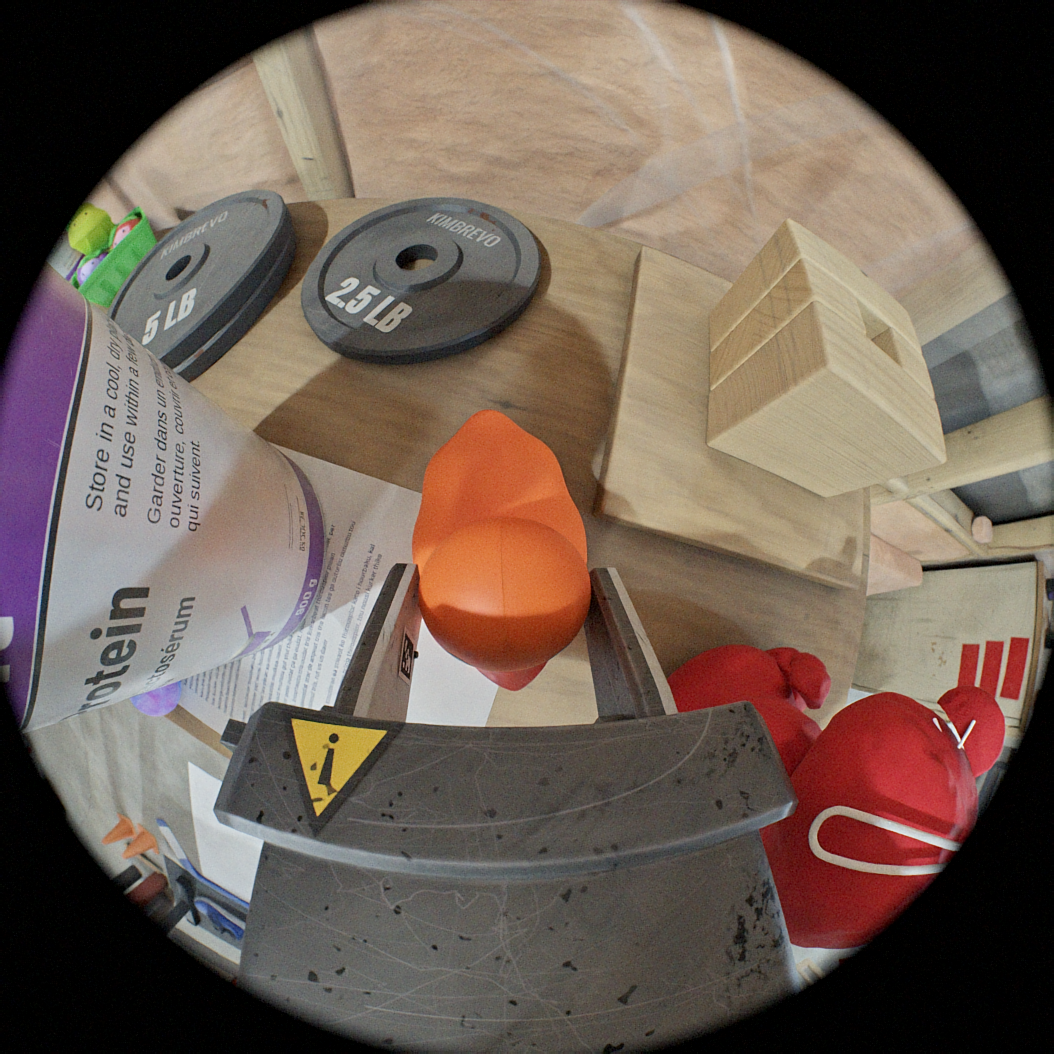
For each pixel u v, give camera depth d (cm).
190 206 19.2
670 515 16.0
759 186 14.7
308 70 9.4
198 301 14.5
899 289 16.6
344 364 17.7
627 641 8.3
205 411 8.0
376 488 16.8
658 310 17.9
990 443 22.9
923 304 15.0
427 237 18.0
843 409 9.7
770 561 16.3
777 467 15.9
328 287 17.4
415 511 16.8
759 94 8.2
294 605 13.4
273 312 17.9
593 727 5.1
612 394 18.6
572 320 19.2
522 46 8.8
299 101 11.4
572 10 5.9
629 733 5.0
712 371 16.9
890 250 13.2
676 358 17.4
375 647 7.6
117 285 16.2
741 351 14.0
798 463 14.7
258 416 16.8
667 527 15.9
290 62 7.7
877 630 79.1
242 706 14.3
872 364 8.5
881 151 6.8
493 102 13.4
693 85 9.3
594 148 16.1
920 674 57.2
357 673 6.8
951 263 10.6
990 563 45.2
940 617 55.9
